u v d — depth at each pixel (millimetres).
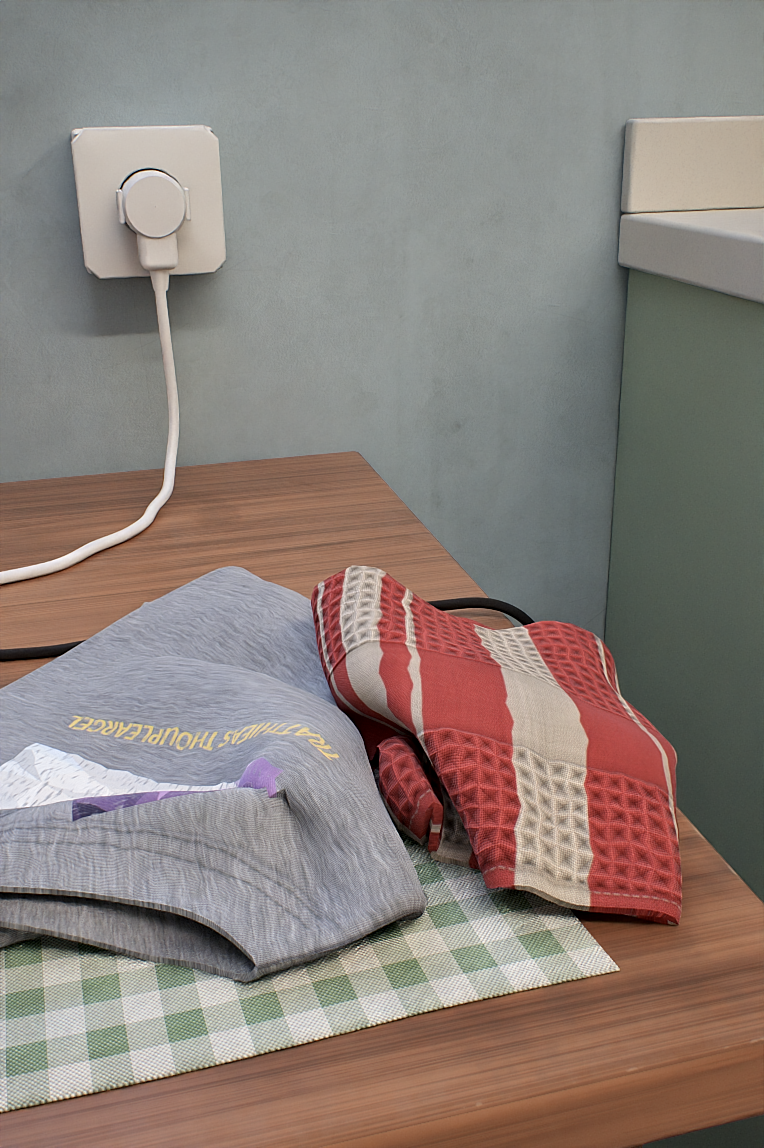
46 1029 292
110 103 677
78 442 746
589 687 411
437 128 732
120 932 316
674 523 776
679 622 785
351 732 374
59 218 693
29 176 681
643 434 805
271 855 323
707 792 773
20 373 721
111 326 725
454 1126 267
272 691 392
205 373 751
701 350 716
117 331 727
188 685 408
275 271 738
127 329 728
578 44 735
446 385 798
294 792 329
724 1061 284
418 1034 289
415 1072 278
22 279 701
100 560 600
